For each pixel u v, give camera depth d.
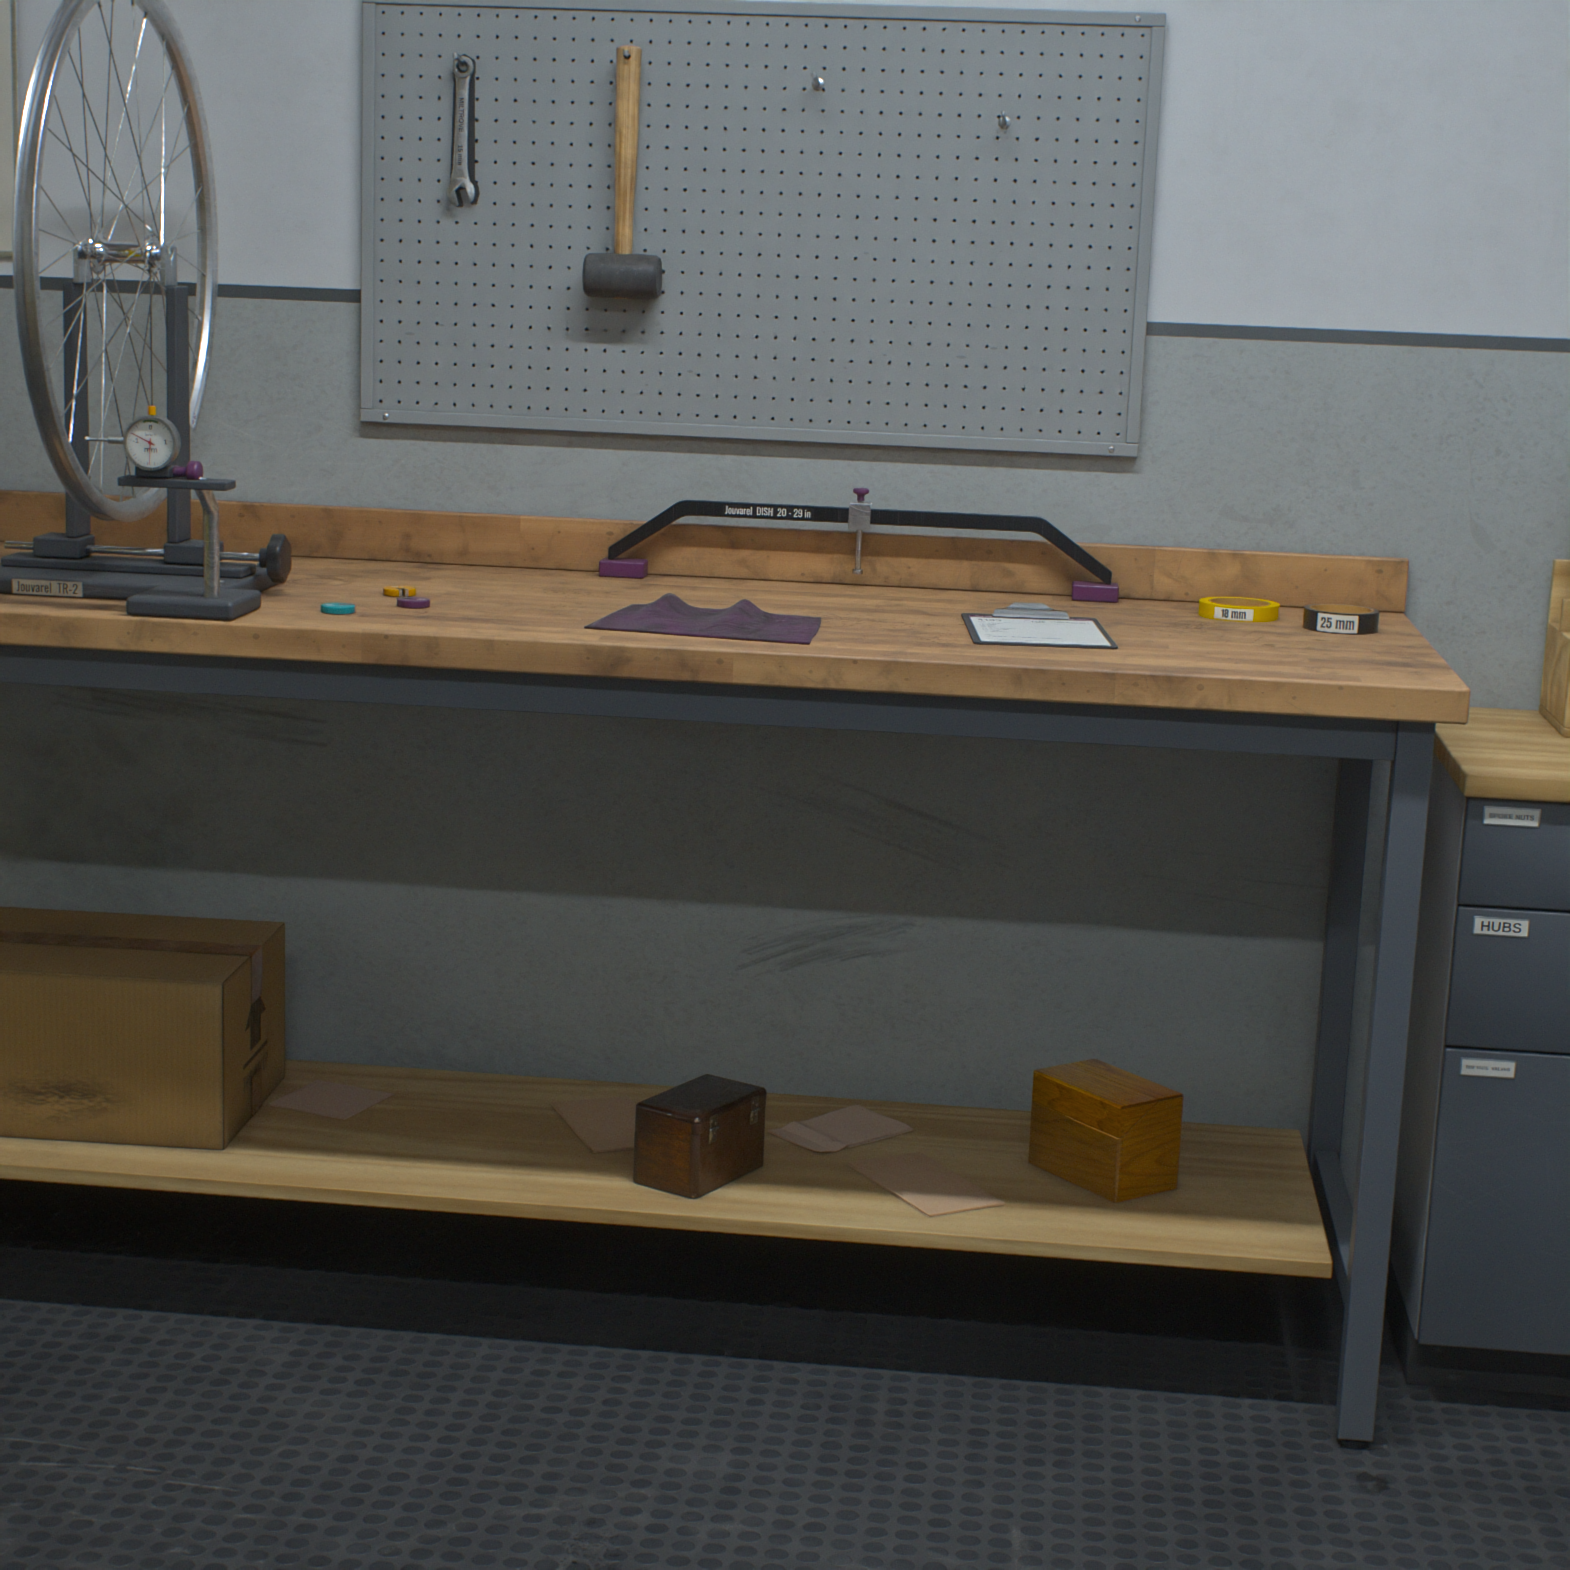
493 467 3.569
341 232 3.530
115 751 3.705
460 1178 3.281
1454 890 3.102
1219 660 3.001
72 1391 3.111
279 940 3.567
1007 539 3.497
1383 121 3.361
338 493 3.599
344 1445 3.001
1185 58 3.371
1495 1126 3.124
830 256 3.452
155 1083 3.335
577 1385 3.179
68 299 3.163
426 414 3.545
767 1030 3.682
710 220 3.459
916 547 3.507
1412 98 3.352
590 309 3.498
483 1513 2.855
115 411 3.610
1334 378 3.429
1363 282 3.402
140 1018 3.319
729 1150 3.288
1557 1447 3.112
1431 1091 3.189
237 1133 3.405
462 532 3.569
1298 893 3.565
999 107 3.392
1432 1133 3.162
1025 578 3.500
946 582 3.512
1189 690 2.902
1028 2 3.379
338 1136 3.414
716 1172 3.270
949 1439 3.073
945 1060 3.663
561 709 3.018
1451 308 3.396
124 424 3.612
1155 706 2.910
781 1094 3.647
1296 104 3.368
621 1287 3.477
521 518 3.557
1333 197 3.385
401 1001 3.732
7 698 3.707
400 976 3.725
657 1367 3.237
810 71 3.409
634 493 3.556
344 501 3.600
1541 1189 3.133
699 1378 3.211
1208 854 3.568
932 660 2.928
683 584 3.471
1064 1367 3.282
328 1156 3.340
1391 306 3.404
